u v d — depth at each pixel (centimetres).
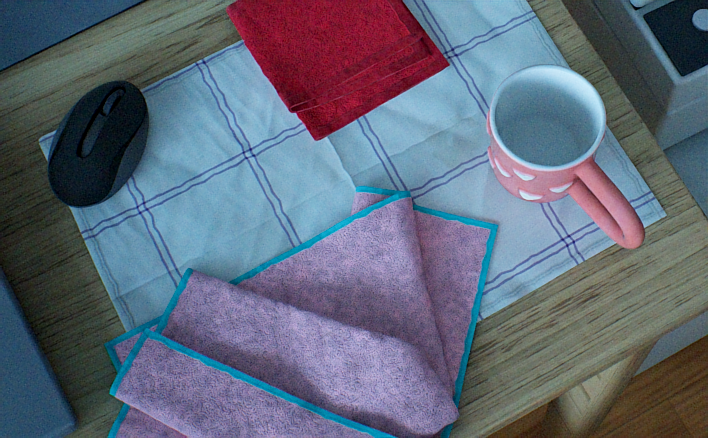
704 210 116.4
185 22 102.0
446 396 89.5
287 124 99.0
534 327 93.8
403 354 89.5
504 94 93.7
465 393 91.6
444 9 103.7
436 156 98.6
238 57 100.9
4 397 87.3
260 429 87.5
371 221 95.1
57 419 87.0
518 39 103.0
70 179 93.9
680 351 170.4
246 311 91.8
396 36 101.6
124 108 95.8
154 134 98.0
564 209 97.4
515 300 94.4
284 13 101.8
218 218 95.7
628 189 98.4
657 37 106.1
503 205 97.3
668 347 159.1
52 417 87.0
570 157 98.5
